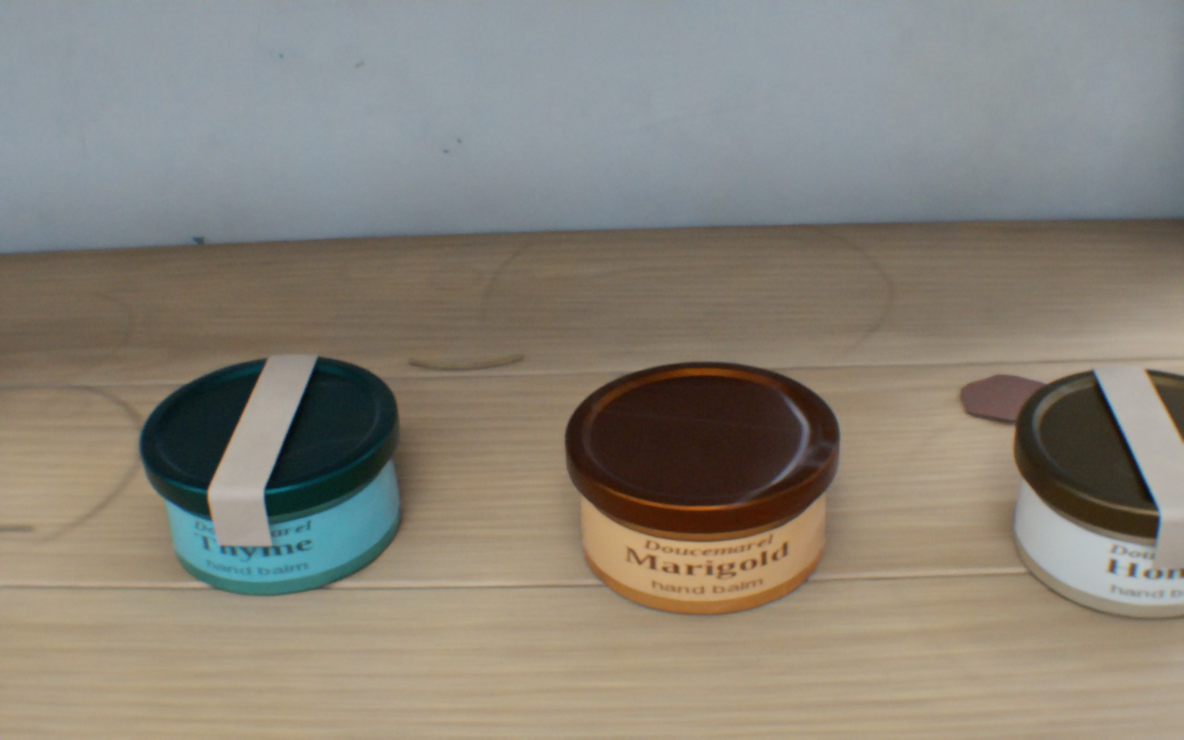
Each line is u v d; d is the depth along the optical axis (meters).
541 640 0.430
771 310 0.591
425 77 0.633
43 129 0.649
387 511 0.467
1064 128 0.634
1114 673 0.403
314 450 0.449
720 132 0.641
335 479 0.437
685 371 0.475
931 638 0.421
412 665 0.423
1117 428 0.438
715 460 0.434
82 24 0.624
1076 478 0.417
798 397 0.459
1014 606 0.430
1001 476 0.487
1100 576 0.419
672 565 0.428
